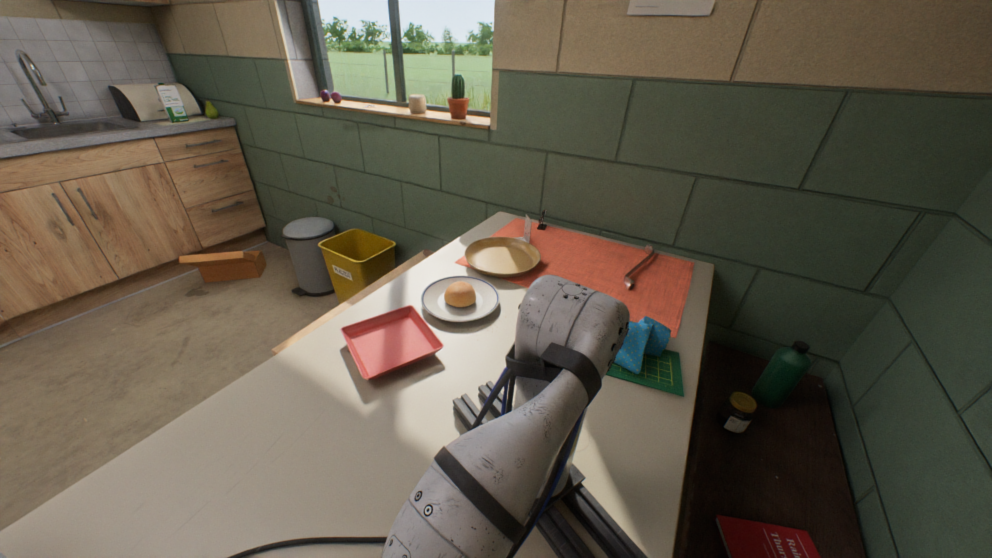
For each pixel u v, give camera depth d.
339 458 0.597
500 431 0.305
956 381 0.705
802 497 0.839
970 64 0.761
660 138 1.120
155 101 2.199
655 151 1.143
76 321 2.001
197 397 1.587
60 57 2.025
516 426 0.305
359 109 1.710
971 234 0.795
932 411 0.735
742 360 1.211
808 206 1.005
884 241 0.954
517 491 0.285
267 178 2.443
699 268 1.146
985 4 0.720
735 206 1.096
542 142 1.324
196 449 0.606
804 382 1.134
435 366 0.773
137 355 1.793
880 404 0.888
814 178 0.972
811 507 0.821
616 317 0.351
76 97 2.119
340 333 0.857
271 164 2.340
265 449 0.608
